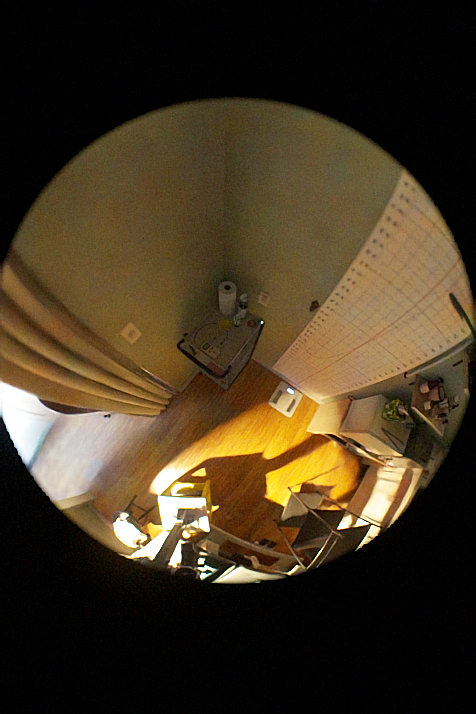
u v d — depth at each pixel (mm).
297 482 1354
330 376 1217
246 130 338
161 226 519
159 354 1013
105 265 431
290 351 1327
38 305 271
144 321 744
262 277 938
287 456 1484
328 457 1462
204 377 1829
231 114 284
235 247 879
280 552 929
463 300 245
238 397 1749
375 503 818
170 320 921
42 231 198
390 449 735
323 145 275
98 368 605
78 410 970
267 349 1572
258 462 1458
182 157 369
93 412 1003
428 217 214
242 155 443
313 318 911
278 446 1532
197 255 790
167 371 1233
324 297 771
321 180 387
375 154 193
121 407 885
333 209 446
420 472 598
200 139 347
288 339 1241
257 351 1743
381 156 184
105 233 367
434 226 214
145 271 589
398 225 322
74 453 1286
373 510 764
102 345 617
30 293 236
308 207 497
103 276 446
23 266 213
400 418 699
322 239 564
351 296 653
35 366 307
